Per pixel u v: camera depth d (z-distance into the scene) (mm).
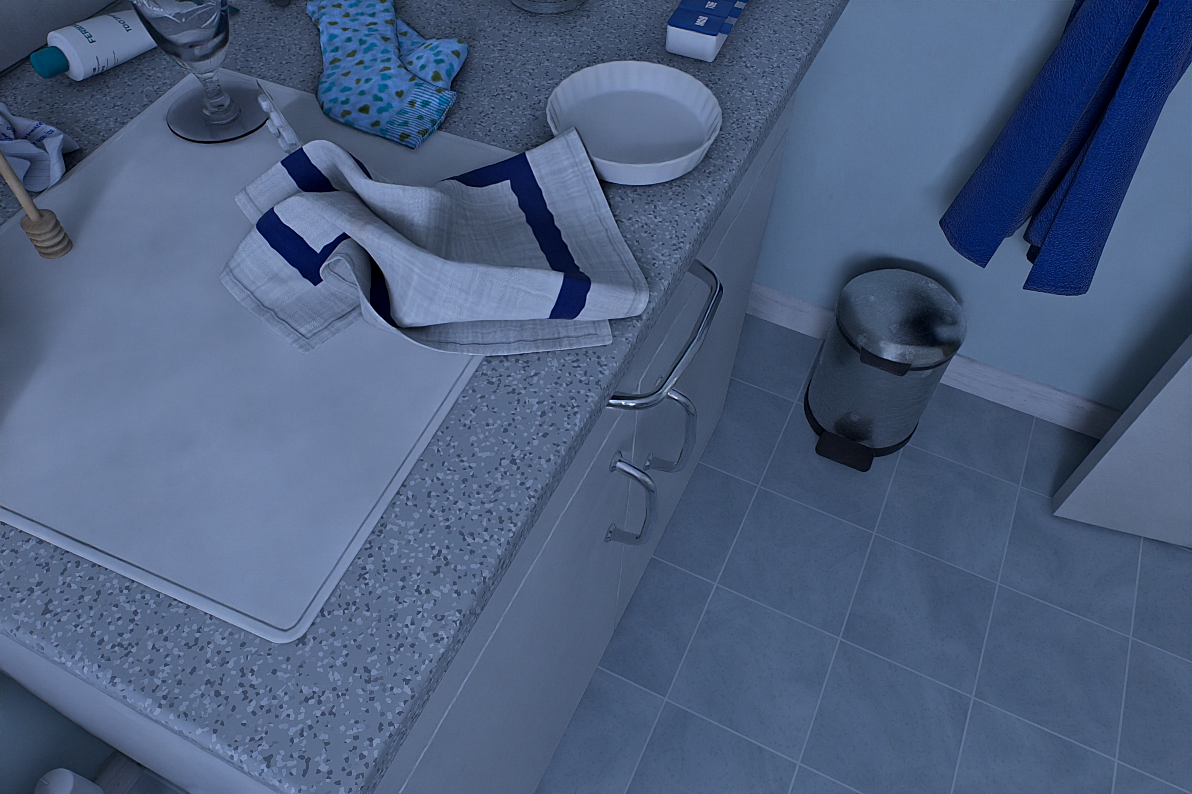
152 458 473
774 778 1205
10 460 470
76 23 662
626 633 1324
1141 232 1274
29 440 478
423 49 688
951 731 1250
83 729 1065
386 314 531
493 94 683
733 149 650
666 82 674
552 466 481
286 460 475
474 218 583
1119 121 997
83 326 528
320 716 395
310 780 379
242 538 446
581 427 501
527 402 505
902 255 1485
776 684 1284
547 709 914
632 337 539
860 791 1198
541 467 478
